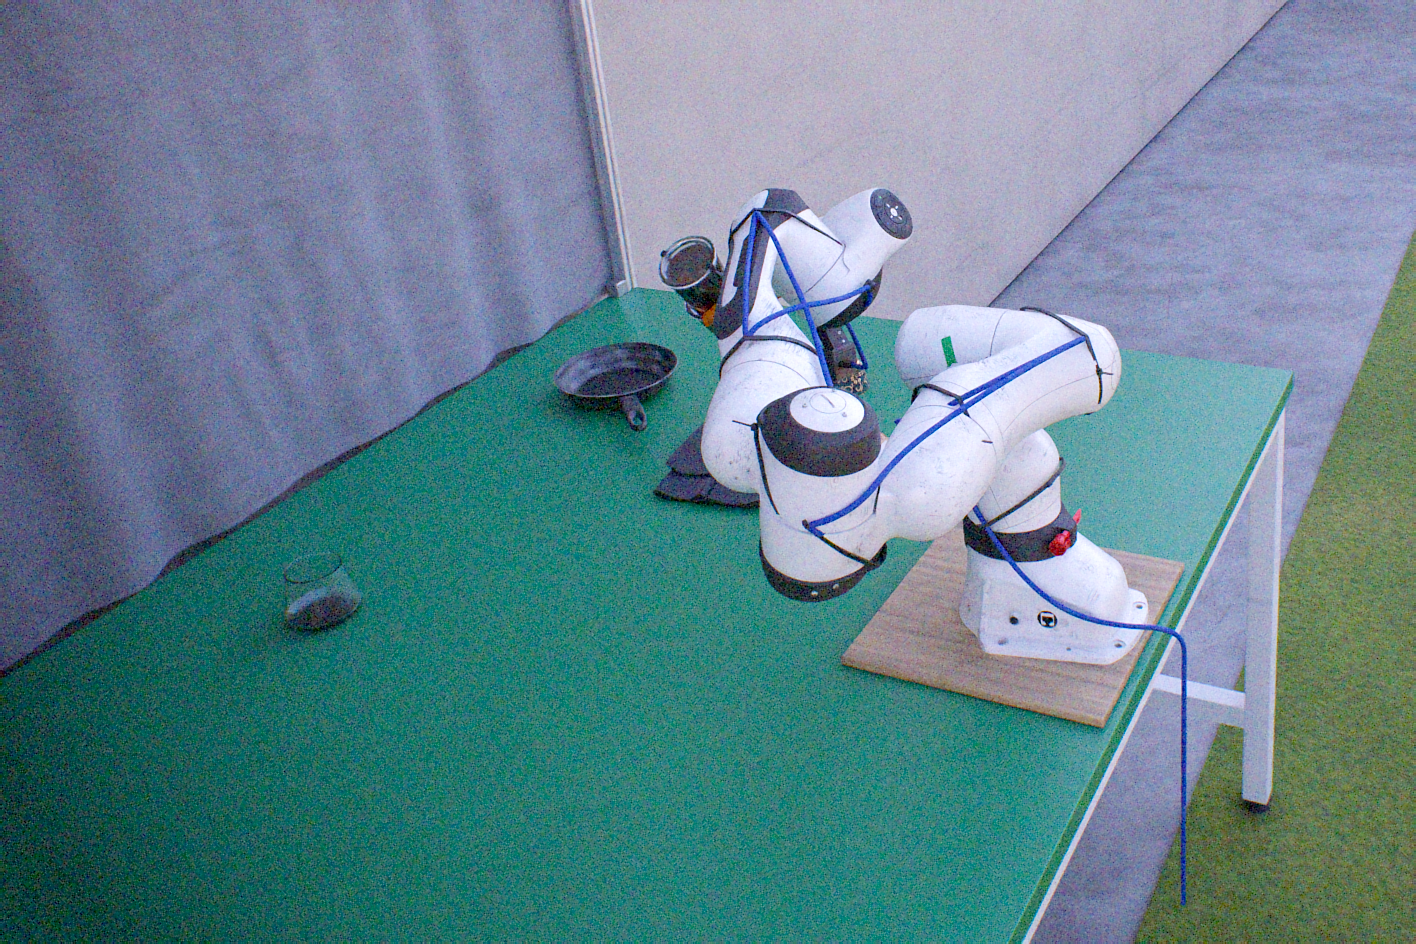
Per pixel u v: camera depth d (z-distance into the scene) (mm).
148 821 1509
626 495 2064
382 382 2288
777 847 1409
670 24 2977
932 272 4328
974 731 1544
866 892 1348
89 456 1839
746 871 1383
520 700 1650
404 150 2280
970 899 1331
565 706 1634
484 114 2430
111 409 1881
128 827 1502
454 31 2355
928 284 4311
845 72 3691
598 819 1463
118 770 1588
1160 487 1977
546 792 1505
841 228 1701
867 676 1644
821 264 1643
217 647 1790
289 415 2154
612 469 2138
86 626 1855
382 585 1893
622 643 1736
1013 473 1590
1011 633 1659
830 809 1452
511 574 1895
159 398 1943
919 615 1725
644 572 1876
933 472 1341
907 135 4067
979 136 4547
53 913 1398
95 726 1663
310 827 1483
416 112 2286
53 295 1779
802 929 1313
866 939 1297
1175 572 1769
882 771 1497
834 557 1333
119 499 1885
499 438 2257
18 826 1516
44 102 1755
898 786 1475
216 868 1438
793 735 1560
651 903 1355
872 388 2323
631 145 2900
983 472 1388
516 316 2567
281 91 2058
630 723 1598
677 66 3016
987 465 1396
